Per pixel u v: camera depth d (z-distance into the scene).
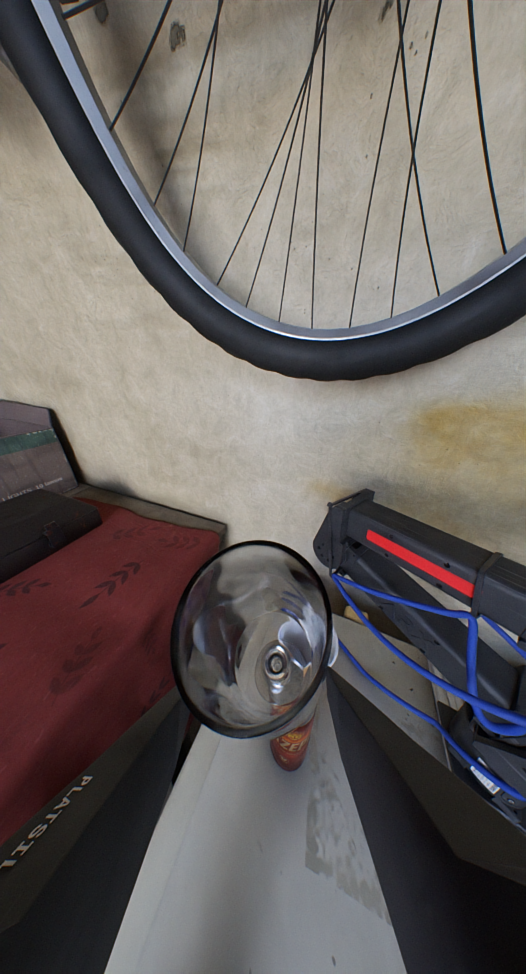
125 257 0.466
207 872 0.282
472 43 0.202
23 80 0.273
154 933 0.265
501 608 0.240
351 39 0.293
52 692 0.353
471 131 0.285
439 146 0.294
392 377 0.390
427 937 0.055
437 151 0.295
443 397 0.378
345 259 0.352
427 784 0.056
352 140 0.312
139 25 0.350
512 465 0.386
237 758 0.336
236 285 0.415
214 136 0.355
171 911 0.271
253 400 0.494
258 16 0.311
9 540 0.507
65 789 0.058
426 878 0.053
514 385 0.347
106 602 0.470
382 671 0.423
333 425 0.457
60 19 0.264
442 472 0.425
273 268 0.386
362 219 0.331
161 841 0.294
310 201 0.342
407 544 0.292
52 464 0.744
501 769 0.280
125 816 0.061
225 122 0.347
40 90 0.268
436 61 0.280
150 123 0.377
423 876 0.054
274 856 0.288
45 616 0.448
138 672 0.450
